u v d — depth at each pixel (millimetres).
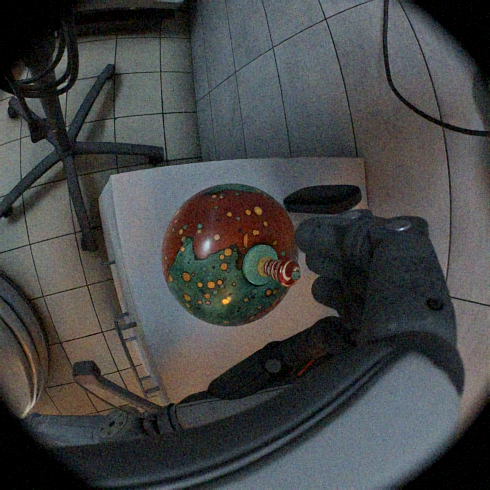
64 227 815
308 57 507
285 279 193
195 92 1015
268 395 183
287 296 398
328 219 106
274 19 541
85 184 843
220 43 778
